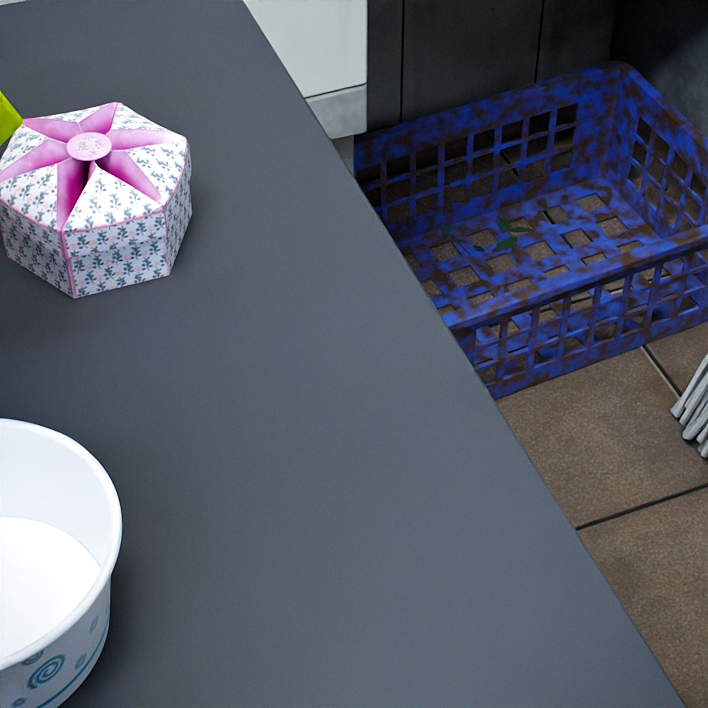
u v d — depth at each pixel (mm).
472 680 575
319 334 703
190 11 887
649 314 1749
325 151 798
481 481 643
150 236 705
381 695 570
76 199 709
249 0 1157
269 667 578
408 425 664
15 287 721
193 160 791
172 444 654
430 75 2045
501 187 1990
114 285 721
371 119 2055
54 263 710
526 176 2007
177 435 658
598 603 600
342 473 644
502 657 582
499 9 2018
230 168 787
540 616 596
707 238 1678
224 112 820
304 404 672
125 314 710
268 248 744
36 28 871
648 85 1866
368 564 612
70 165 706
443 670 578
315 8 1185
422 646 585
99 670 576
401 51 1999
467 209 1927
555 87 1867
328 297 720
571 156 1959
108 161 713
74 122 723
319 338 701
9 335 699
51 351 692
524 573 610
